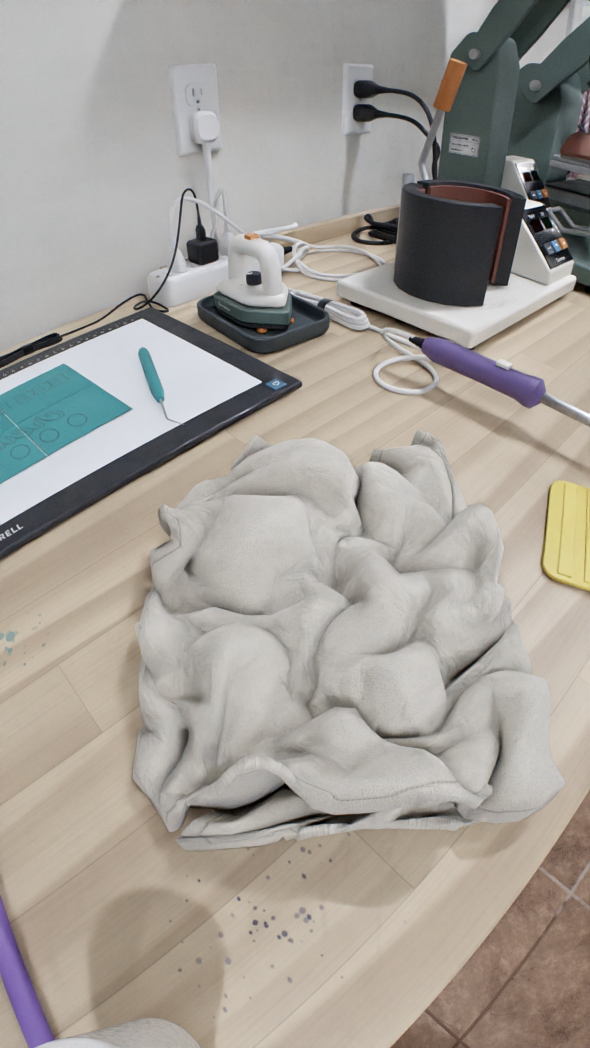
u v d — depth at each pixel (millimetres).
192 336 513
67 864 191
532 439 393
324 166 724
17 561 316
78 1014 147
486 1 705
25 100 412
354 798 162
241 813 199
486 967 667
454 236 452
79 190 511
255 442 308
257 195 678
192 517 270
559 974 641
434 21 670
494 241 454
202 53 497
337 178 756
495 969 663
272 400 427
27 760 225
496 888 180
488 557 242
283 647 241
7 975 148
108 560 315
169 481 367
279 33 537
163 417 409
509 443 390
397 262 529
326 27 570
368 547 269
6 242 490
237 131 595
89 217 539
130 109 490
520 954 675
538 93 762
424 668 207
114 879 188
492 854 191
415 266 498
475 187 510
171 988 157
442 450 316
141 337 517
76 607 290
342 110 678
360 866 192
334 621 232
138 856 195
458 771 175
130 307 600
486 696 198
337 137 705
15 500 344
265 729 211
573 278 589
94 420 407
